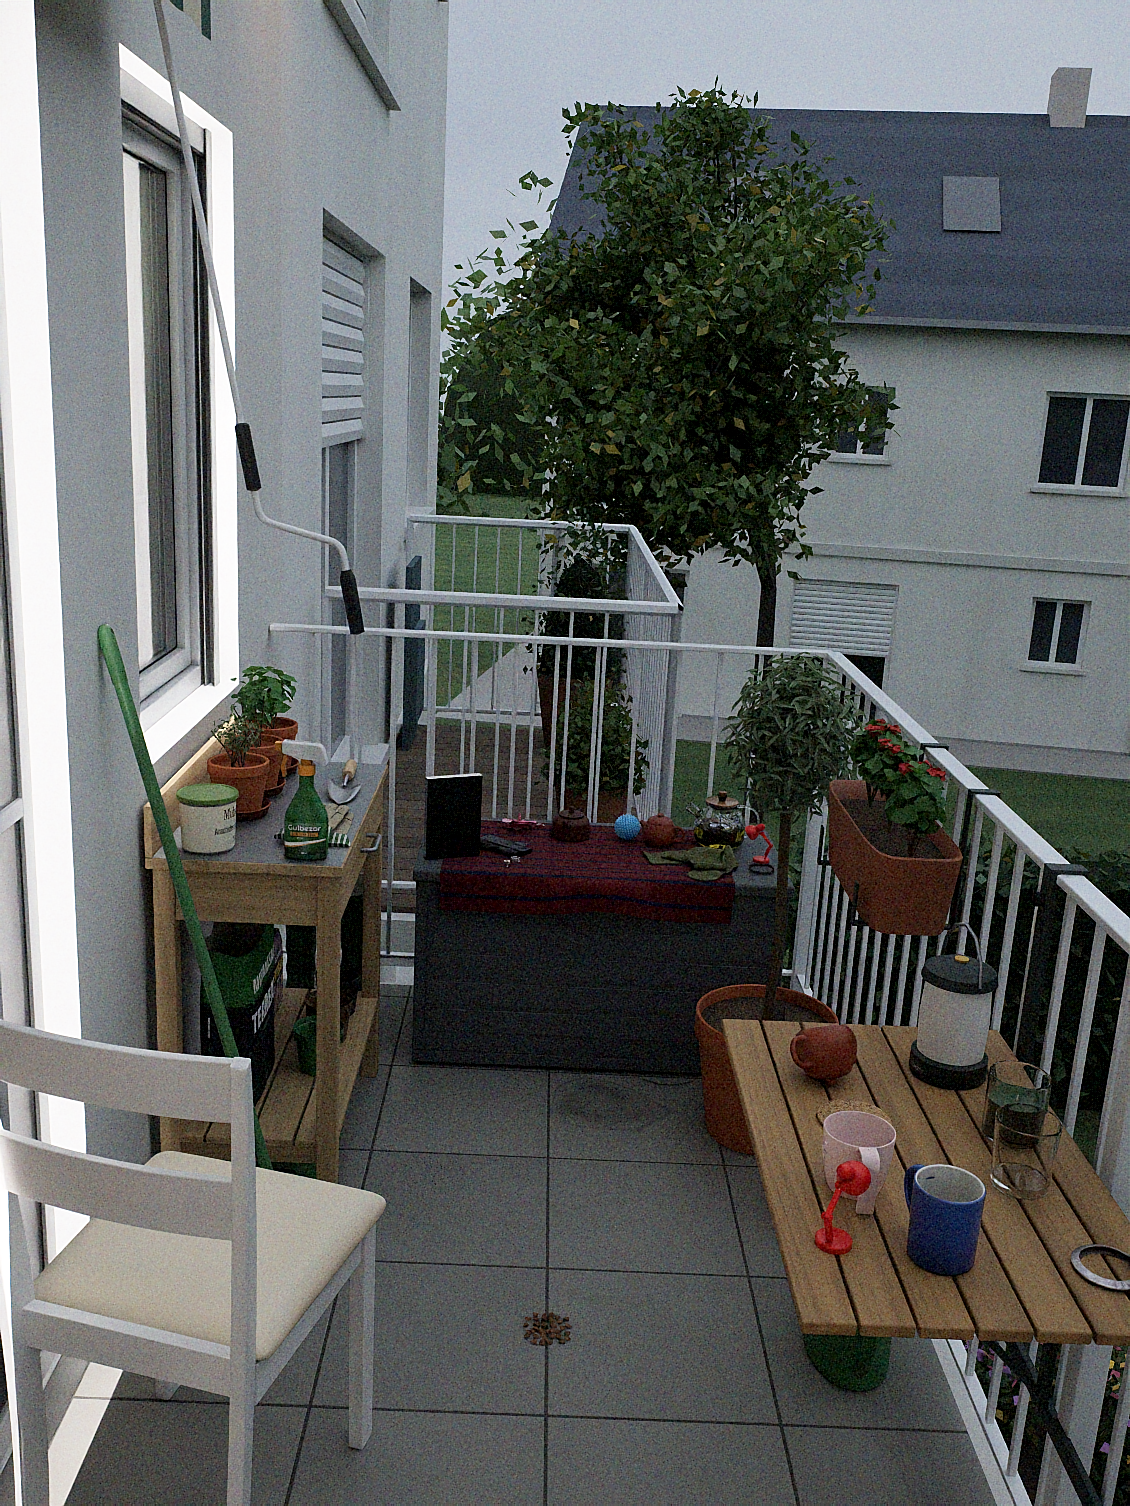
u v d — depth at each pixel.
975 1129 1.838
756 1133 1.801
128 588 2.387
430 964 3.378
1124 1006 1.762
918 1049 1.978
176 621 3.149
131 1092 1.635
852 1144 1.719
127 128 2.572
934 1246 1.516
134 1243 1.947
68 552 2.079
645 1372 2.413
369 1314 2.157
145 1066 1.611
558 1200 2.912
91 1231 1.976
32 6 1.845
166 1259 1.915
